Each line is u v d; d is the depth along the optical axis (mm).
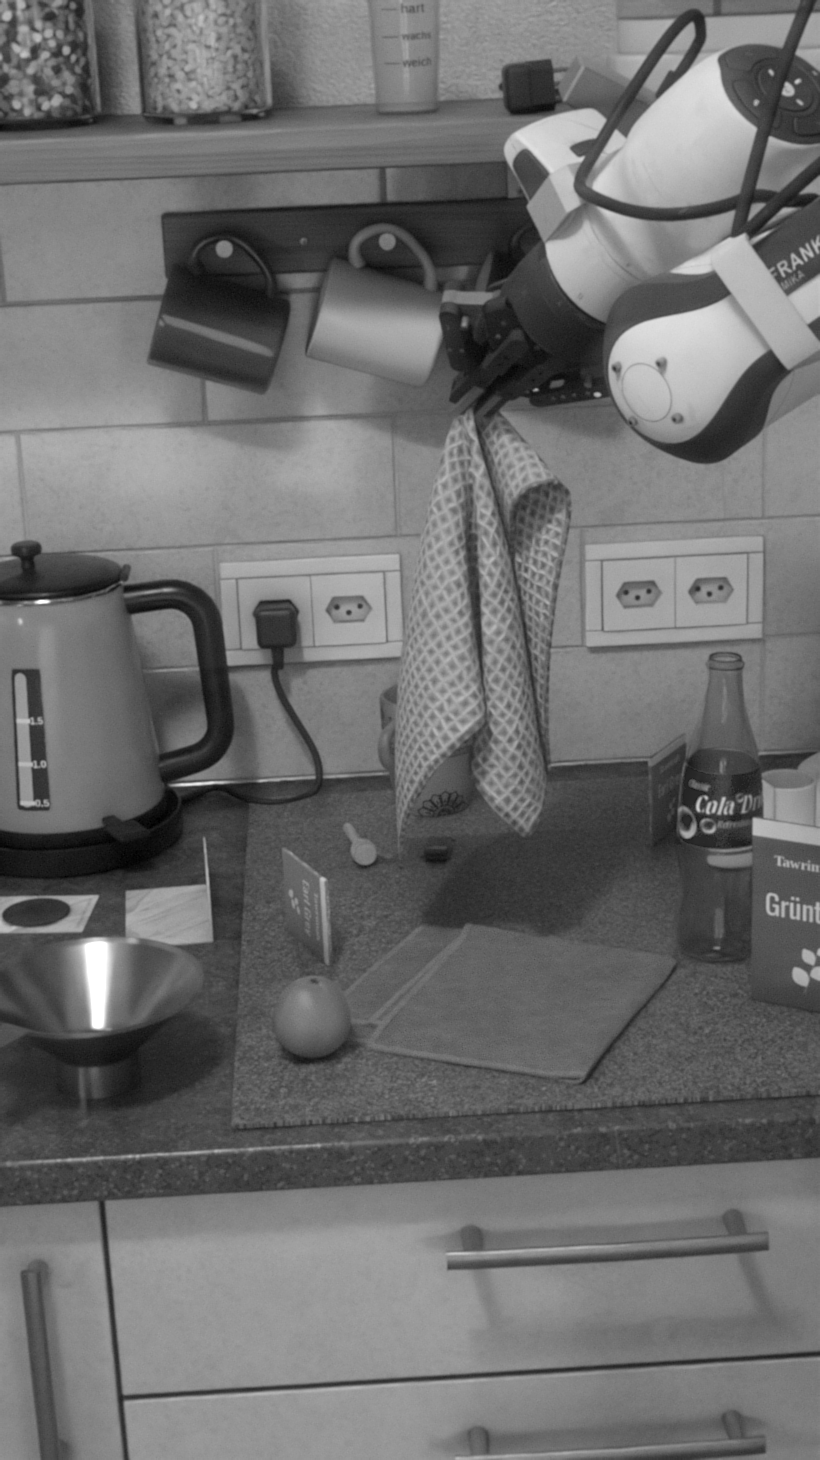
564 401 1425
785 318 1098
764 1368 1424
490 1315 1402
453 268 1801
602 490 1865
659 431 1170
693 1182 1379
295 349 1815
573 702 1923
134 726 1765
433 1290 1394
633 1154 1353
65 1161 1337
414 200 1782
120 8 1733
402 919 1638
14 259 1782
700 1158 1357
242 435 1836
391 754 1819
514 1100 1375
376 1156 1345
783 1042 1433
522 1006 1479
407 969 1548
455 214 1775
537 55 1759
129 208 1774
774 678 1925
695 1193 1381
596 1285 1399
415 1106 1373
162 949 1461
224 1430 1420
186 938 1627
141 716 1775
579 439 1850
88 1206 1364
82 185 1766
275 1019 1423
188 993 1413
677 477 1864
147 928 1647
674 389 1149
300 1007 1413
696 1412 1432
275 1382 1410
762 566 1884
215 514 1856
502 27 1751
